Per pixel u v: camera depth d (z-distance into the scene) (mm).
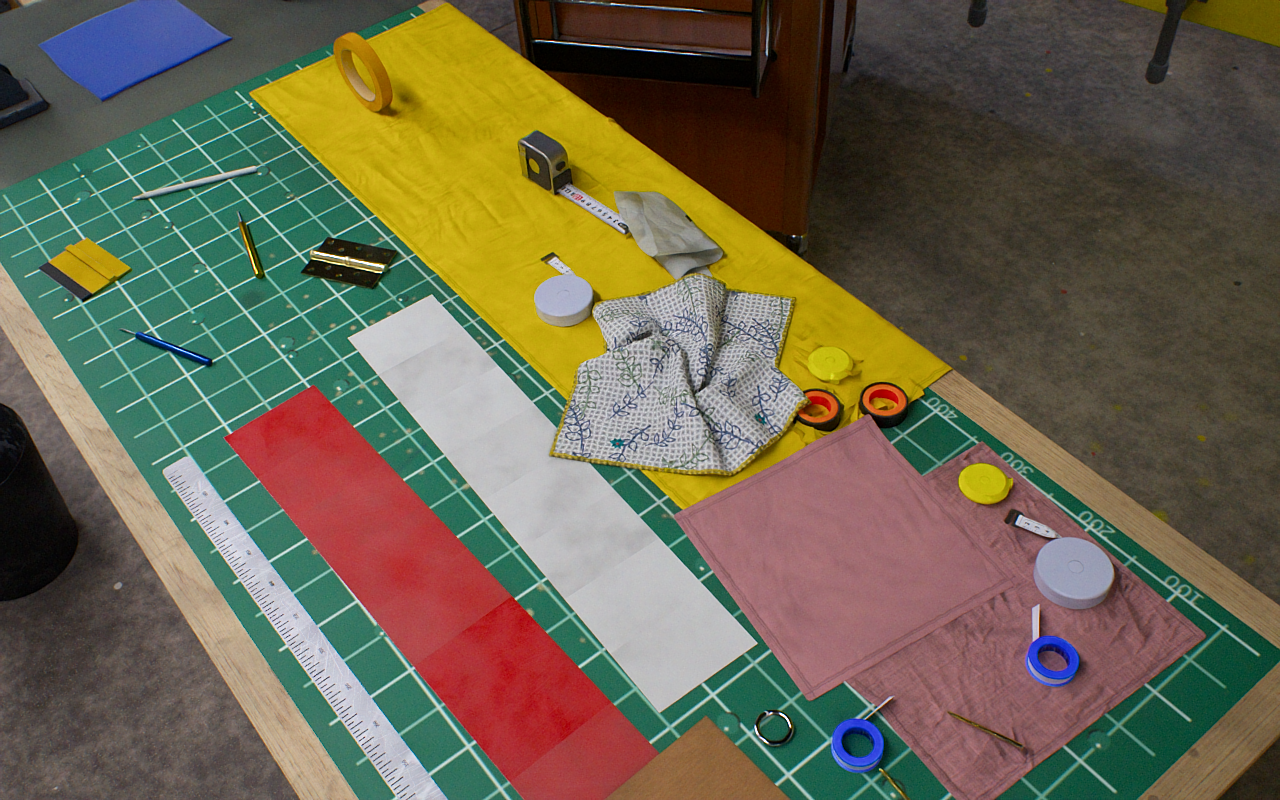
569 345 1402
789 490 1247
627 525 1232
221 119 1739
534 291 1465
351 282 1490
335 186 1623
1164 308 2619
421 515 1256
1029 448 1266
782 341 1381
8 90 1746
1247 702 1069
